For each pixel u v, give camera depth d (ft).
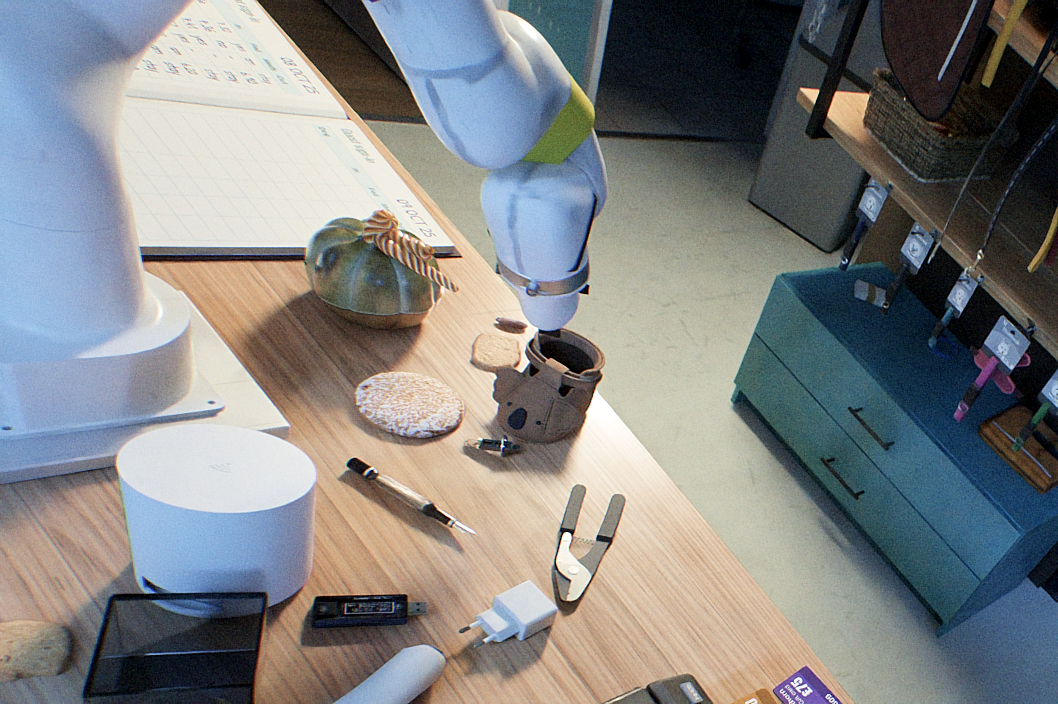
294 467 2.372
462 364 3.371
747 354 8.176
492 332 3.544
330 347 3.169
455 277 3.652
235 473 2.283
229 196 3.362
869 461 7.598
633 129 11.100
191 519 2.180
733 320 9.519
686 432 8.089
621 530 3.189
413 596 2.708
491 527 2.970
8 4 2.189
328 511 2.773
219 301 3.104
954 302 6.257
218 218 3.276
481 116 2.299
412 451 3.033
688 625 3.052
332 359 3.139
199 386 2.792
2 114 2.092
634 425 7.857
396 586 2.706
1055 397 5.982
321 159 3.692
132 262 2.462
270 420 2.831
